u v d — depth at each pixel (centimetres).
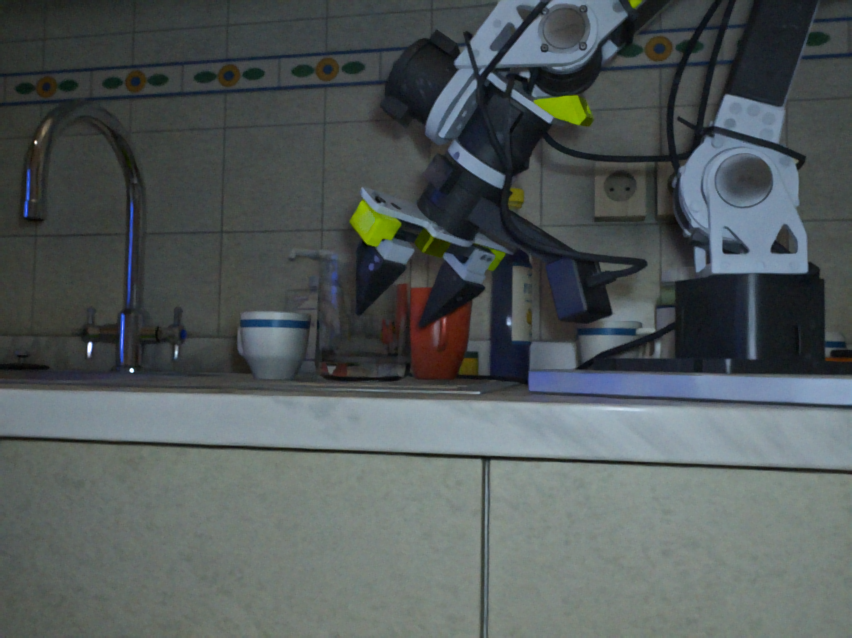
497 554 48.0
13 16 124.7
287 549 50.7
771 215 54.6
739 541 45.3
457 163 61.0
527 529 47.7
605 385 53.0
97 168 120.1
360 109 112.1
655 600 46.0
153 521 52.7
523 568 47.7
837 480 44.4
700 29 62.7
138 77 119.3
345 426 46.3
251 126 115.4
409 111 62.8
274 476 51.2
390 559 49.3
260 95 115.4
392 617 49.1
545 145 106.5
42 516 54.4
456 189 61.3
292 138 114.0
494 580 48.0
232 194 115.4
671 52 103.6
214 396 48.1
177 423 48.4
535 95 65.2
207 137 116.7
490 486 48.4
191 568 52.0
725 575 45.3
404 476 49.5
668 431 42.6
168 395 48.7
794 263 54.2
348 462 50.2
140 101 119.3
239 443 47.6
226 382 62.8
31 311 121.0
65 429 50.0
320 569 50.2
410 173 110.1
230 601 51.3
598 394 53.4
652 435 42.8
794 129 100.2
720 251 55.0
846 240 98.2
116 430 49.3
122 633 52.7
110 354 116.7
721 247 55.0
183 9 118.7
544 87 63.4
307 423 46.8
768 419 41.6
